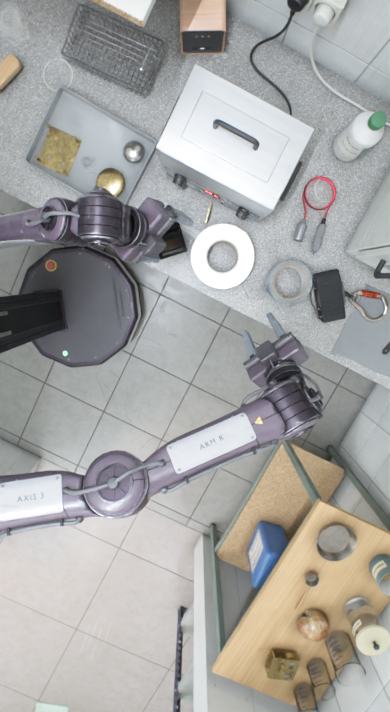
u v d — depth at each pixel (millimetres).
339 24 819
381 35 792
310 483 1409
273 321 823
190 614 2135
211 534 2109
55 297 1673
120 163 1019
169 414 2088
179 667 1955
